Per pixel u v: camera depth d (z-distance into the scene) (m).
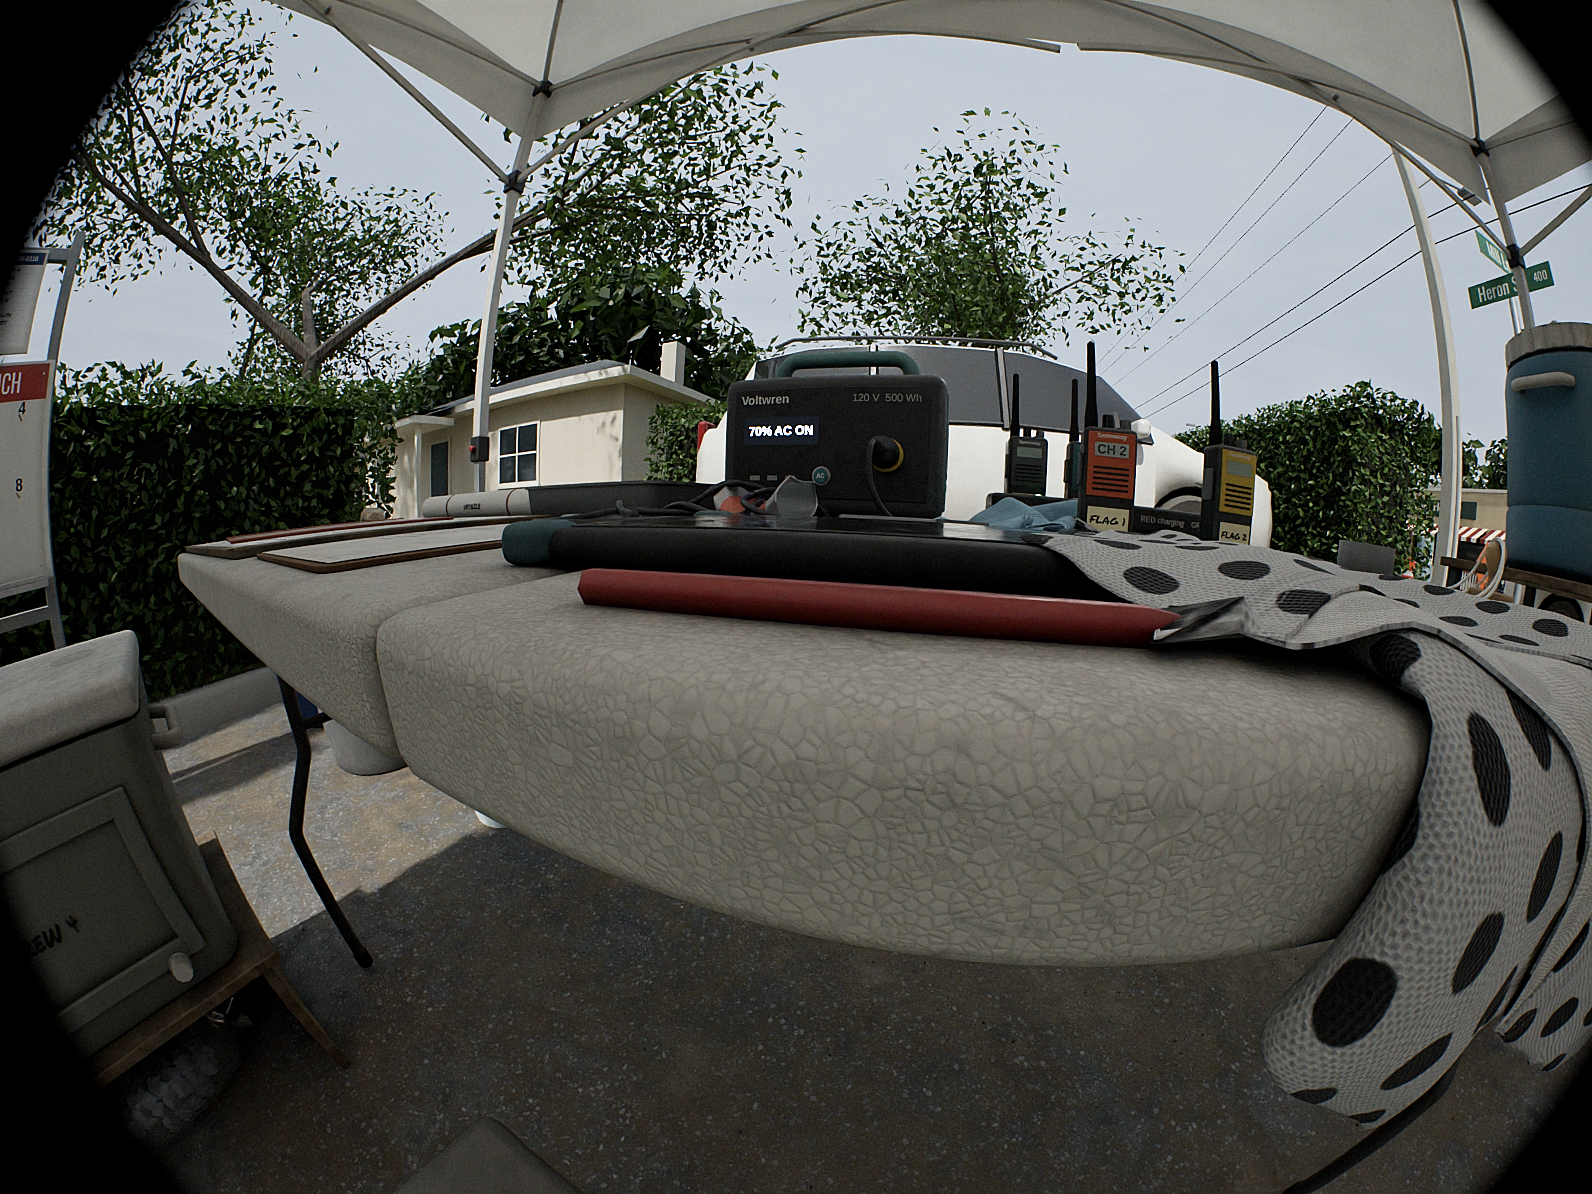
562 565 0.161
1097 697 0.057
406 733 0.081
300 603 0.096
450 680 0.072
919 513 0.557
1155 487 2.763
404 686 0.078
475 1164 0.092
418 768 0.083
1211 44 0.432
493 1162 0.098
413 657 0.075
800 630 0.087
